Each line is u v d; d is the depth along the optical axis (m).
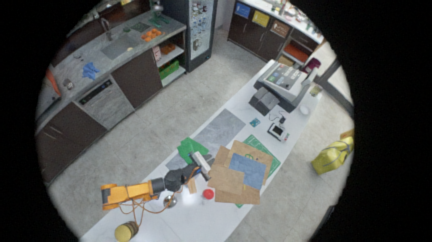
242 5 2.123
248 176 0.916
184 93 2.329
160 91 2.341
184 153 0.957
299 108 1.152
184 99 2.280
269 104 1.025
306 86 1.124
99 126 1.764
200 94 2.324
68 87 1.201
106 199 0.465
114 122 1.958
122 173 1.795
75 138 1.571
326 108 2.265
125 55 1.425
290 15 1.814
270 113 1.124
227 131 1.053
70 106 1.279
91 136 1.761
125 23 1.598
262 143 1.019
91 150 1.912
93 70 1.314
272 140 1.029
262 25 2.148
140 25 1.669
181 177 0.571
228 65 2.611
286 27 1.899
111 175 1.780
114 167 1.824
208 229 0.795
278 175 1.804
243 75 2.513
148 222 0.804
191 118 2.139
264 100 1.033
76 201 1.621
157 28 1.635
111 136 2.004
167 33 1.586
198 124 2.099
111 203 0.457
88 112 1.549
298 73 1.100
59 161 1.561
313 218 1.559
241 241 1.492
